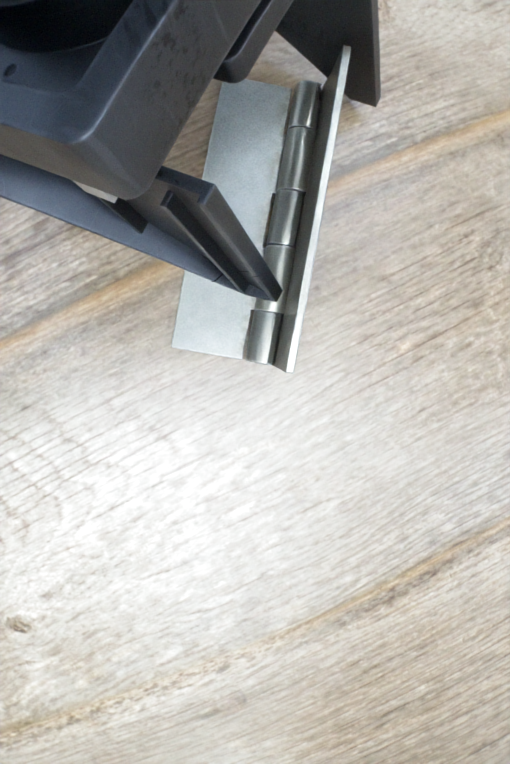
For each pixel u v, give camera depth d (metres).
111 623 0.185
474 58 0.179
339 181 0.179
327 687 0.194
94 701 0.187
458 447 0.190
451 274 0.185
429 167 0.181
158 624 0.187
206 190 0.096
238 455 0.184
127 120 0.069
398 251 0.183
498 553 0.195
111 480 0.181
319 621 0.192
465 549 0.194
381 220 0.182
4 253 0.172
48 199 0.130
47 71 0.085
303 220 0.163
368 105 0.178
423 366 0.187
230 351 0.178
